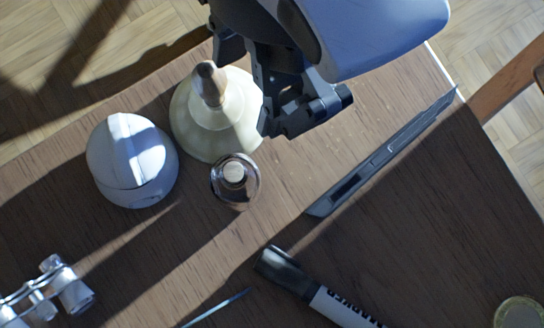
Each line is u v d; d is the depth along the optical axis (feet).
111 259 2.823
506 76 3.309
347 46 1.472
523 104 5.401
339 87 1.825
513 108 5.398
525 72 3.188
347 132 2.877
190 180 2.855
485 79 5.419
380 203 2.849
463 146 2.873
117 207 2.843
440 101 2.873
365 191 2.854
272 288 2.814
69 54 5.426
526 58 3.141
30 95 5.393
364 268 2.823
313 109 1.799
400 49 1.509
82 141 2.869
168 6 5.466
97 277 2.816
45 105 5.386
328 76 1.500
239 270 2.821
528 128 5.383
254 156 2.866
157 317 2.801
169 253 2.826
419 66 2.905
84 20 5.453
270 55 1.866
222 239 2.833
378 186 2.856
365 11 1.485
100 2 5.467
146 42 5.437
